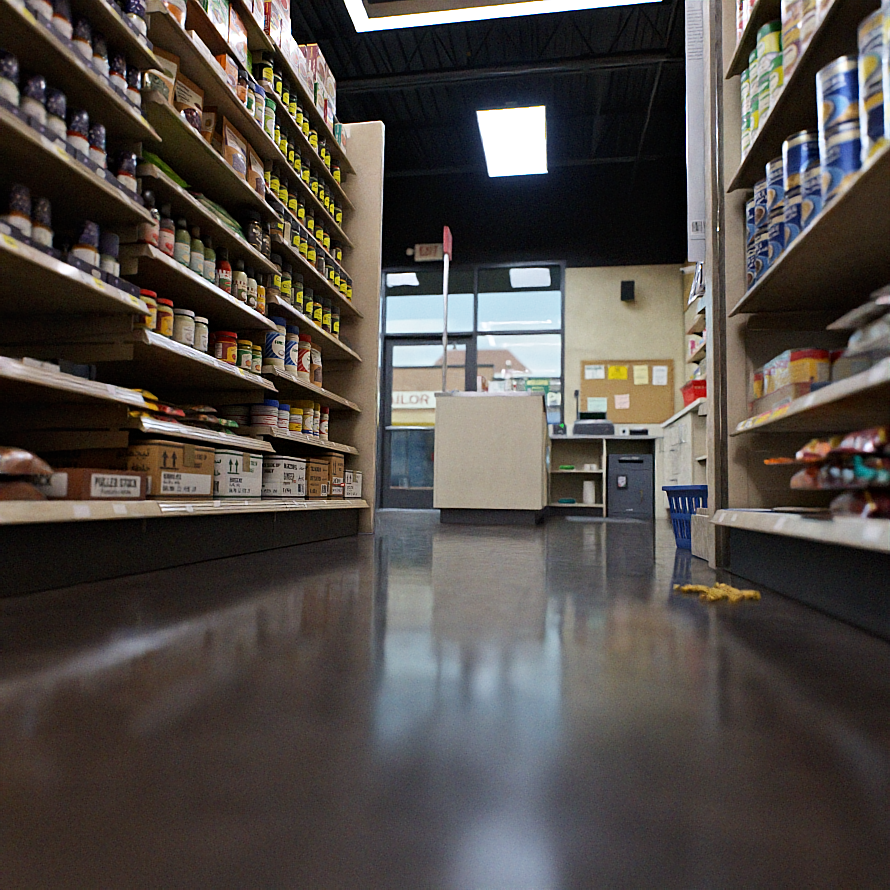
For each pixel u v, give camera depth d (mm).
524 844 331
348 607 1020
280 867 307
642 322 7801
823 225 1112
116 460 1463
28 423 1480
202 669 648
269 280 2156
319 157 2604
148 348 1546
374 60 6304
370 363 3037
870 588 896
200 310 1920
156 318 1541
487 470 4366
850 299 1528
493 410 4388
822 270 1341
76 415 1461
